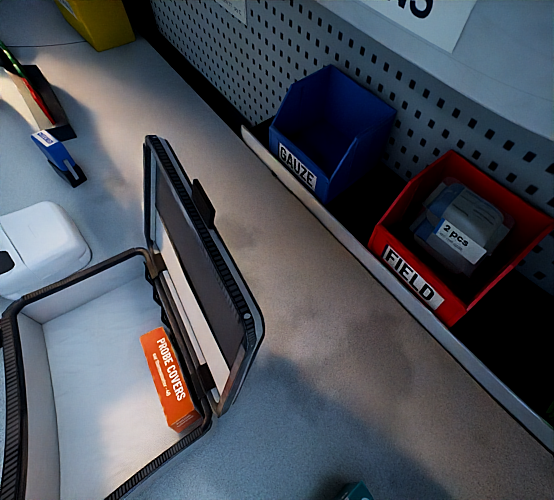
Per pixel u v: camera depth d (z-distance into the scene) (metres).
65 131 0.628
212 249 0.271
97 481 0.359
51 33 0.808
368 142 0.383
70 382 0.405
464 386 0.441
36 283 0.461
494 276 0.320
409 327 0.480
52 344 0.427
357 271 0.524
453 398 0.433
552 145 0.296
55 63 0.756
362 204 0.409
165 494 0.365
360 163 0.403
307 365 0.443
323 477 0.379
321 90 0.446
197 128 0.683
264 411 0.411
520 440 0.416
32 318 0.426
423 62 0.115
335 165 0.437
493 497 0.386
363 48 0.394
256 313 0.250
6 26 0.791
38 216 0.484
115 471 0.362
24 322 0.407
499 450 0.408
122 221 0.549
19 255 0.453
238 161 0.640
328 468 0.384
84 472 0.363
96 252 0.516
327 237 0.556
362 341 0.465
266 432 0.399
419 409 0.423
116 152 0.632
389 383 0.437
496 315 0.340
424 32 0.110
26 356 0.382
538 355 0.321
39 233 0.469
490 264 0.367
